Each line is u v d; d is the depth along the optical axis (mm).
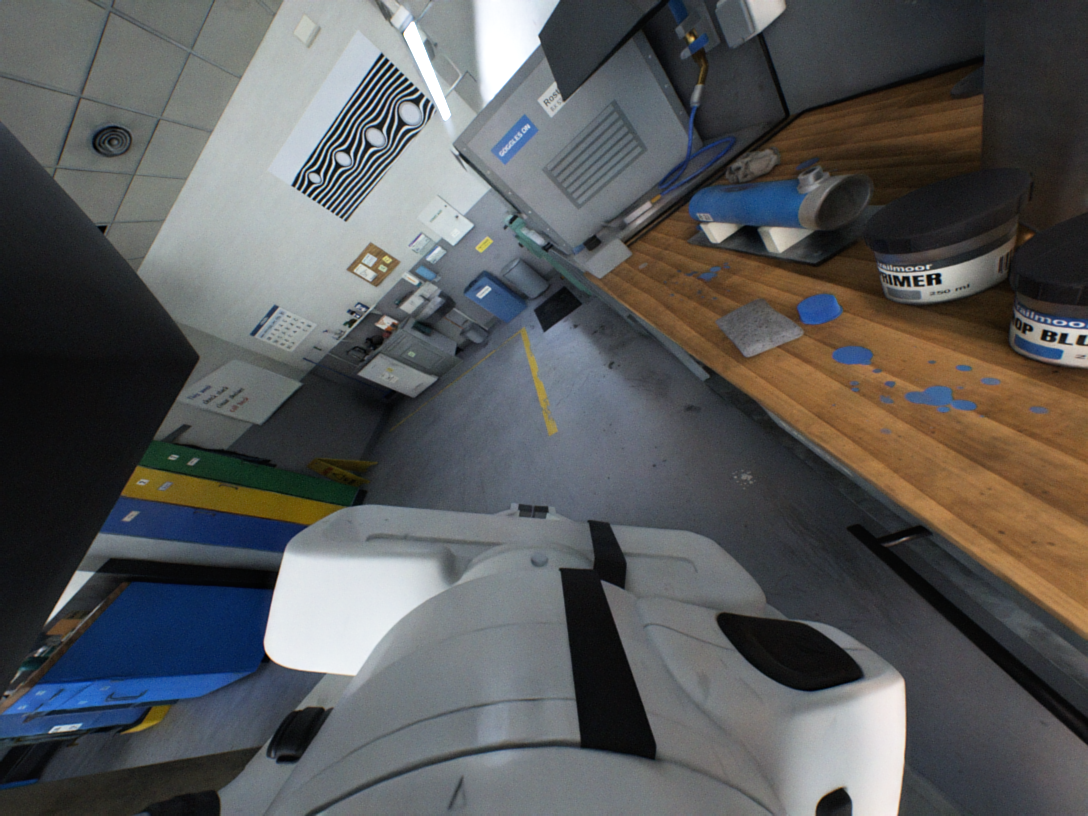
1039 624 490
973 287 243
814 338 313
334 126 2904
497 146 854
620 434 1607
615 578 120
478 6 1299
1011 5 189
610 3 352
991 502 180
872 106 506
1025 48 193
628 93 819
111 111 2095
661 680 58
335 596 109
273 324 4117
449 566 115
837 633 89
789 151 582
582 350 2421
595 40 388
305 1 2423
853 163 446
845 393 264
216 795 235
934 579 711
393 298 4119
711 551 163
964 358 229
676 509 1181
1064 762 514
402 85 2788
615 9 355
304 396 4332
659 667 62
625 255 737
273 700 2051
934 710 613
